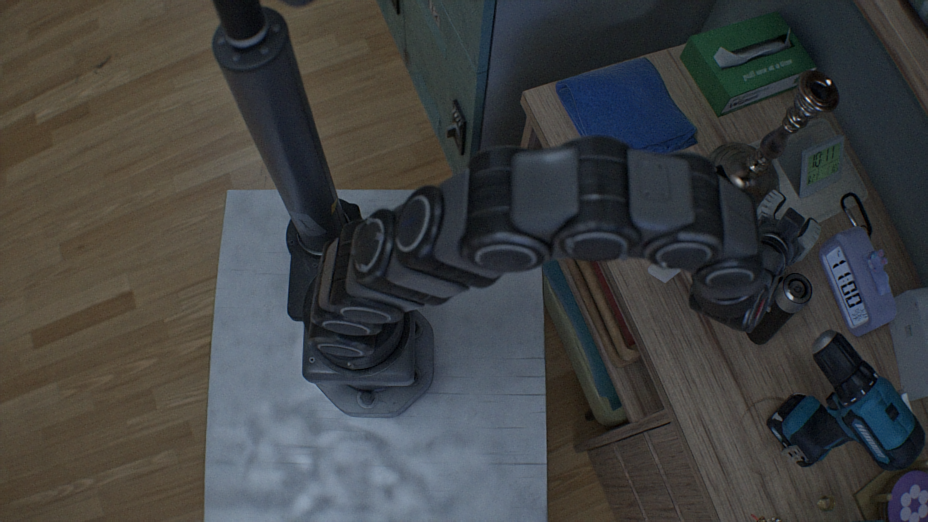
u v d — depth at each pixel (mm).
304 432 901
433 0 1201
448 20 1155
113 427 1495
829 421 702
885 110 857
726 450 811
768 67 928
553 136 935
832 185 932
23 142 1723
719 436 817
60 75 1797
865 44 845
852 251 818
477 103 1200
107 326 1572
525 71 1156
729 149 918
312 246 754
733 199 437
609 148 415
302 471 884
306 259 777
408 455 899
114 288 1604
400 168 1735
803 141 951
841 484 799
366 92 1800
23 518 1399
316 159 591
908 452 602
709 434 817
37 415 1487
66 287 1597
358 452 897
